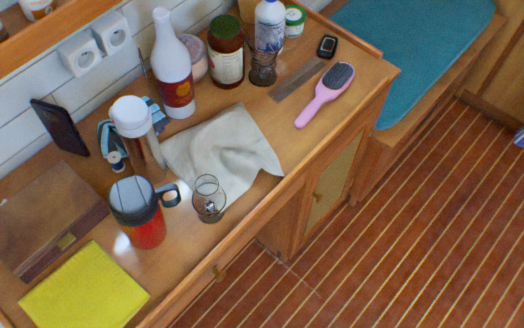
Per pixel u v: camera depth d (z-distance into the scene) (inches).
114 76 43.28
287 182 39.37
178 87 39.31
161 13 34.46
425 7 65.66
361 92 45.20
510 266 67.68
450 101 82.79
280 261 67.59
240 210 38.73
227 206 38.53
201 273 36.08
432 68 59.74
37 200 35.89
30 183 36.63
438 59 60.51
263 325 63.06
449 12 64.88
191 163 39.76
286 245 62.04
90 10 31.11
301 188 47.78
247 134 42.09
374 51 47.01
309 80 45.87
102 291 34.77
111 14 38.21
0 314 33.50
